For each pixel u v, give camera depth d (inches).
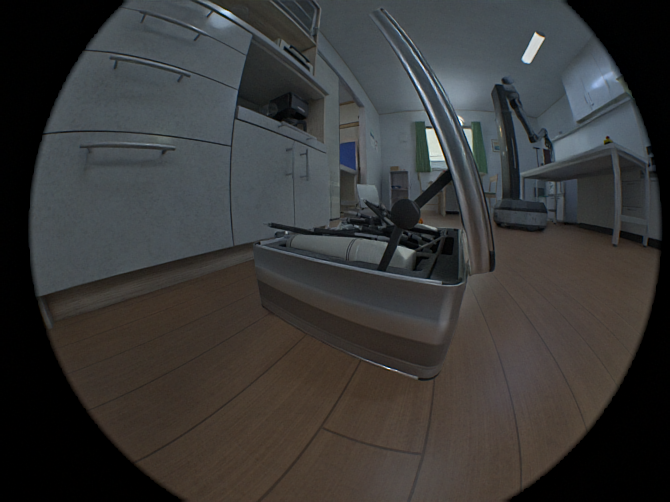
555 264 14.57
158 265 12.00
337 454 2.87
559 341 4.50
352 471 2.23
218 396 4.35
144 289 10.25
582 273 9.81
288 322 10.37
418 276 6.63
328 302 8.08
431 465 1.99
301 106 32.92
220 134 15.95
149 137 8.87
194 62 10.05
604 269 7.83
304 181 31.40
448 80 86.52
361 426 4.00
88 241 4.61
